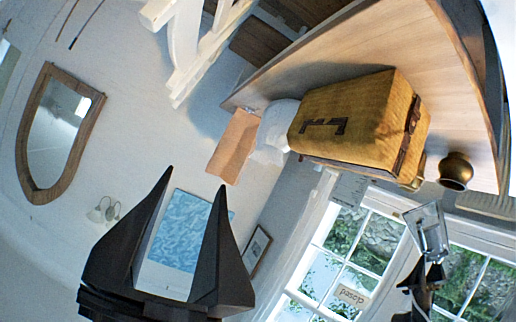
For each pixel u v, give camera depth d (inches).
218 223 4.66
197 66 28.07
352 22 9.88
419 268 16.39
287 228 57.80
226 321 57.64
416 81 11.28
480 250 26.70
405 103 11.68
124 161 56.55
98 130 52.57
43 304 27.81
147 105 58.04
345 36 11.22
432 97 11.60
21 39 33.35
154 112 59.07
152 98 58.43
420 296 15.10
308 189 58.43
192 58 19.11
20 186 39.77
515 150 9.03
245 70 47.46
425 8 6.47
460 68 8.00
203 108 64.74
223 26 20.50
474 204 28.92
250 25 32.30
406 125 11.82
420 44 8.55
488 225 25.29
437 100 11.52
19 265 30.36
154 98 58.67
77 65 47.25
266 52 38.84
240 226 72.42
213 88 65.35
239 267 4.08
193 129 64.11
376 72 12.83
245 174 71.70
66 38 43.70
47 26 38.07
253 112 38.77
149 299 2.73
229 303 3.40
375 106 11.39
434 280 15.98
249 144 40.01
